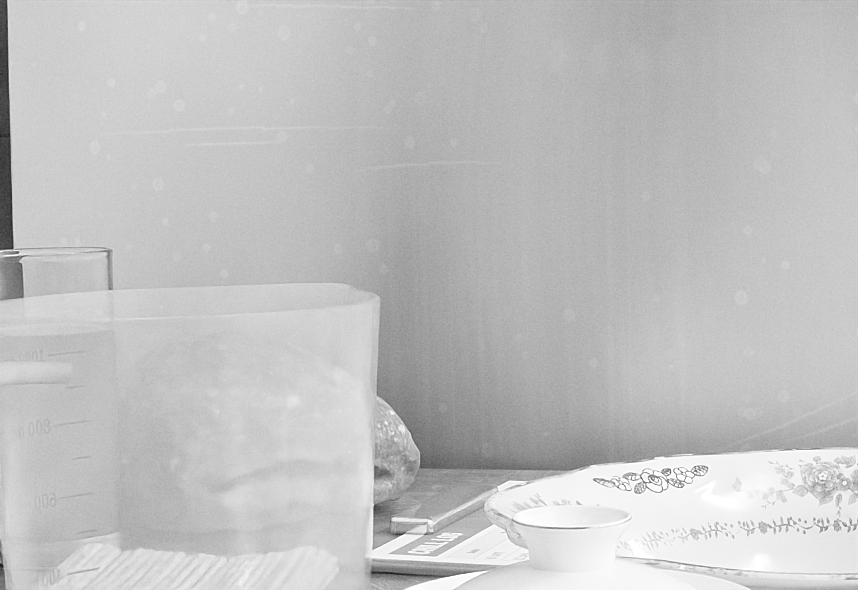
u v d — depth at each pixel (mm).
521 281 1174
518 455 1182
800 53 1126
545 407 1176
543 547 509
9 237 1372
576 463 1174
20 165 1246
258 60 1203
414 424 1196
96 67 1229
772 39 1129
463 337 1185
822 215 1129
